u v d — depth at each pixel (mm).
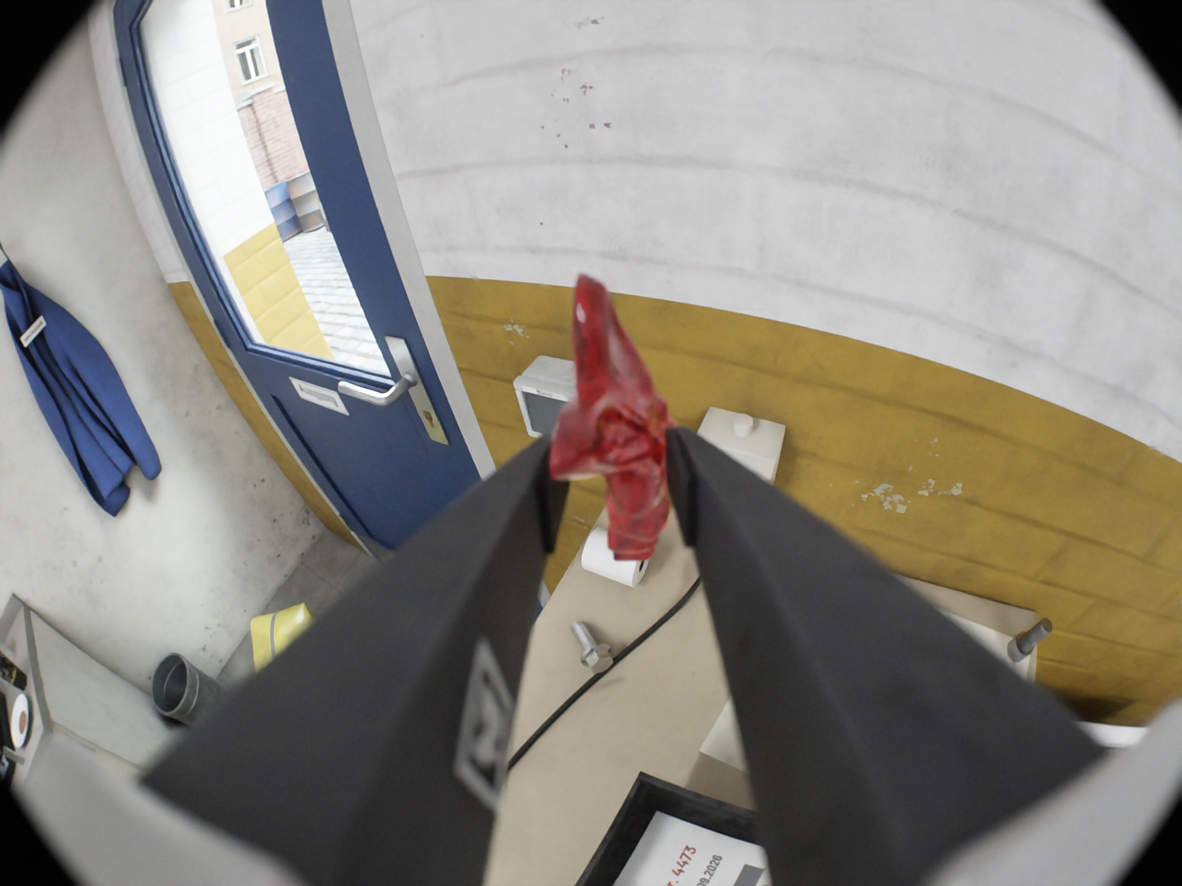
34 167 384
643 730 403
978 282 240
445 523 58
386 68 310
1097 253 167
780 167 263
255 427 1378
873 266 279
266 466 1522
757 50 210
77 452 793
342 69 322
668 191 314
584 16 232
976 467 334
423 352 603
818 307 323
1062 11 74
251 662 1430
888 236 258
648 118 277
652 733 400
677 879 252
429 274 487
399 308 561
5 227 371
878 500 418
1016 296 228
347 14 269
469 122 331
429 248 459
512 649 55
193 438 1214
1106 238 155
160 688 1083
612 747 395
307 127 397
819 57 196
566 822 347
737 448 405
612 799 360
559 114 300
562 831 341
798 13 179
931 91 174
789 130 242
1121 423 217
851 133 223
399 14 263
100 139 560
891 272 274
